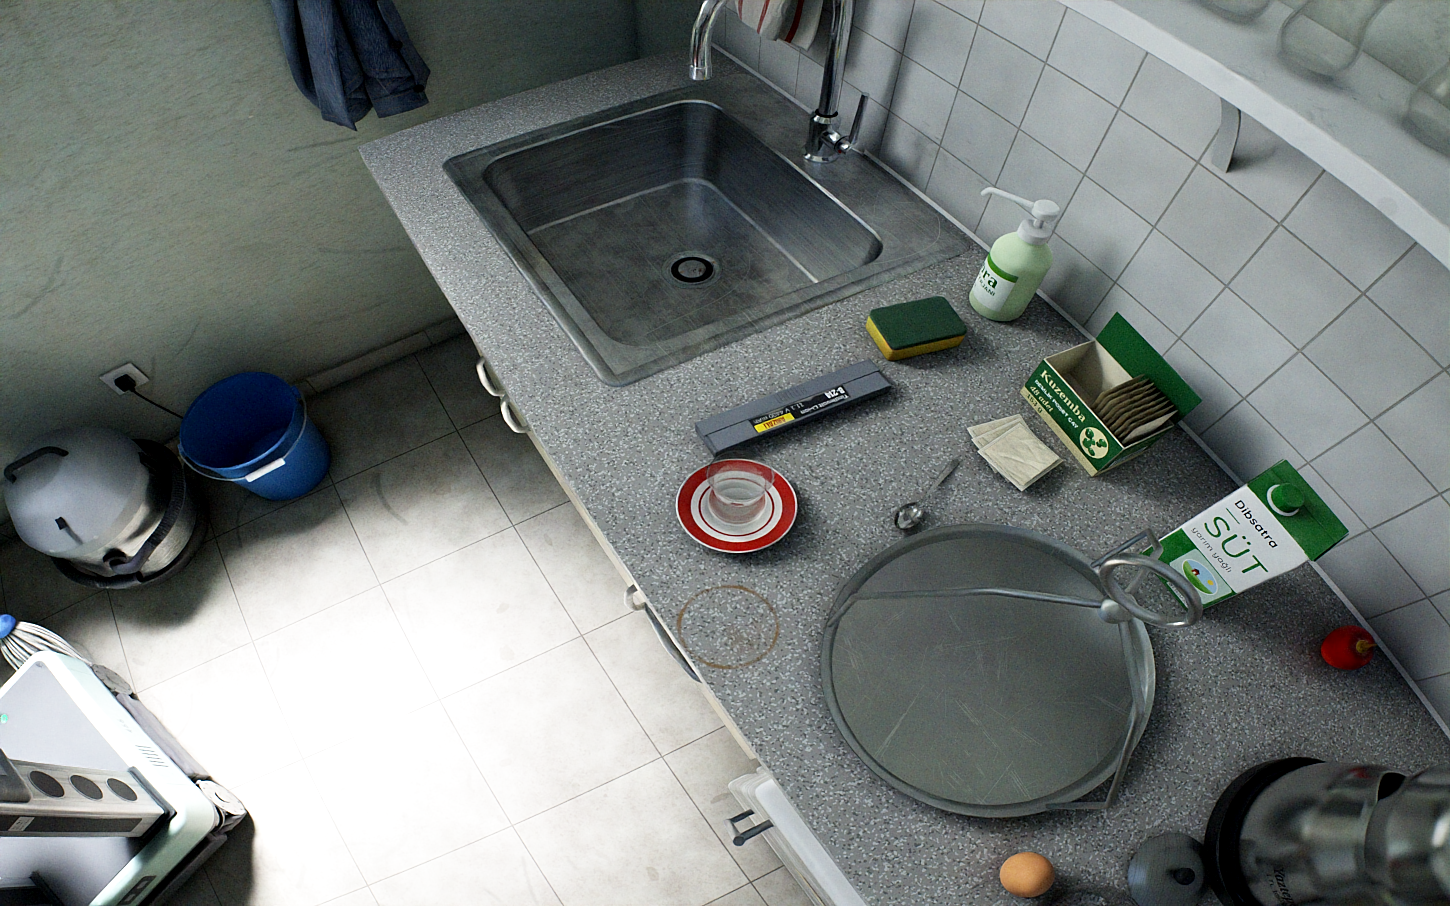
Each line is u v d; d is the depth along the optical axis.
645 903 1.305
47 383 1.395
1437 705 0.607
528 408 0.812
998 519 0.743
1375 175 0.325
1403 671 0.638
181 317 1.473
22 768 0.885
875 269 0.911
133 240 1.250
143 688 1.497
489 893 1.309
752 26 0.929
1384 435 0.567
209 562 1.660
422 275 1.757
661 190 1.232
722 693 0.659
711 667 0.671
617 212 1.204
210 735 1.451
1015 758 0.620
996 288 0.823
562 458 0.781
